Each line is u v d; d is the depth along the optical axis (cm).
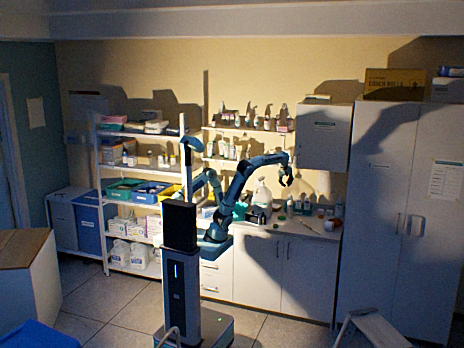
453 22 278.0
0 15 341.5
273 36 345.4
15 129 416.5
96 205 438.4
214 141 411.5
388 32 293.3
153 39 411.9
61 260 490.4
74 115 471.4
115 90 443.5
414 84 301.4
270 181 409.8
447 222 309.3
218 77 399.1
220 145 407.9
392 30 292.1
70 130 478.8
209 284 396.7
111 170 474.5
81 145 469.2
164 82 420.6
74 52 448.5
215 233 296.2
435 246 317.1
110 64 436.9
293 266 360.0
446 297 324.8
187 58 404.9
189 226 280.3
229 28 332.2
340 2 283.6
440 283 323.5
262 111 393.1
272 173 406.7
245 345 349.0
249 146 396.7
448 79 293.7
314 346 348.0
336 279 353.8
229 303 403.3
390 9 289.0
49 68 451.7
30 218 449.0
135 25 360.2
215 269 389.5
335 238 338.7
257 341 354.0
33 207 451.4
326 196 394.0
